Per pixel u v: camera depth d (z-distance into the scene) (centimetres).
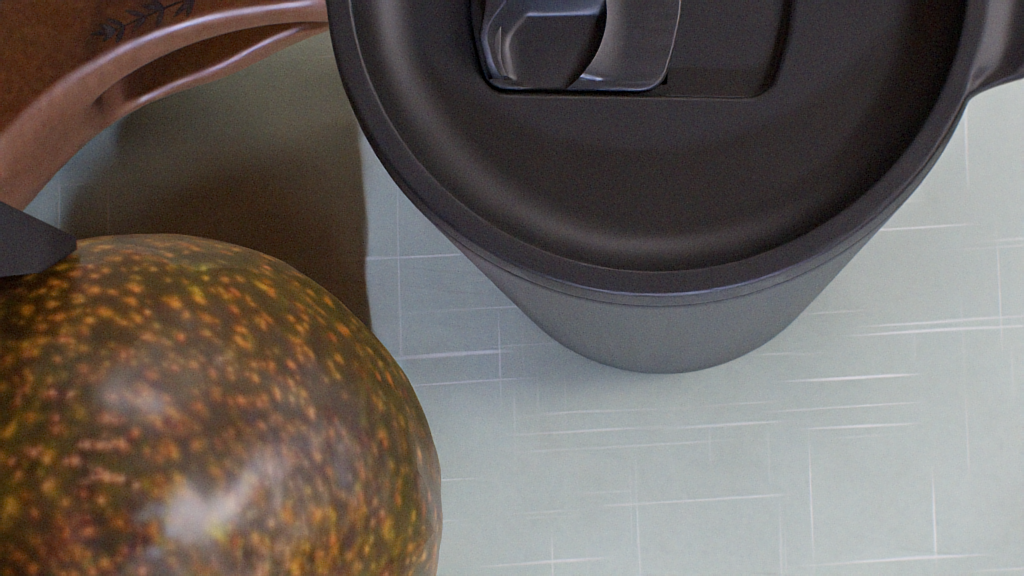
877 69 37.2
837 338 55.7
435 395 56.0
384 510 34.0
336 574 33.6
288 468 33.1
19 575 32.5
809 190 37.0
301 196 56.6
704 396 55.7
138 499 32.3
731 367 55.8
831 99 37.1
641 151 37.2
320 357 34.2
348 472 33.6
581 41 37.5
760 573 55.3
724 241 36.9
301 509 33.1
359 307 56.3
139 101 54.5
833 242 36.1
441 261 56.3
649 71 37.3
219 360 33.4
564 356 56.0
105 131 57.0
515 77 37.5
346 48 36.8
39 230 33.7
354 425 33.9
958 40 36.3
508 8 37.2
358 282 56.4
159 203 56.8
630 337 43.6
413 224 56.4
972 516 55.2
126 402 32.8
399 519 34.2
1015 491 55.2
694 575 55.4
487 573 55.6
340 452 33.6
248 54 54.1
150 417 32.7
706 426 55.7
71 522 32.3
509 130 37.3
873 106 37.1
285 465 33.1
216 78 54.8
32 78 51.0
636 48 37.3
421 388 56.1
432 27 37.5
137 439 32.6
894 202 36.2
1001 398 55.4
